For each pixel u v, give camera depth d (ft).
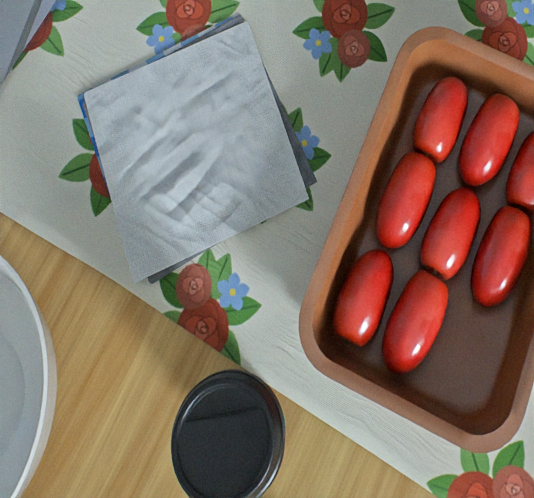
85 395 2.039
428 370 2.045
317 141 2.261
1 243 2.164
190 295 2.119
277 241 2.168
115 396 2.039
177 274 2.137
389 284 2.017
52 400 1.807
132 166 2.219
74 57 2.335
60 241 2.164
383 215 2.057
